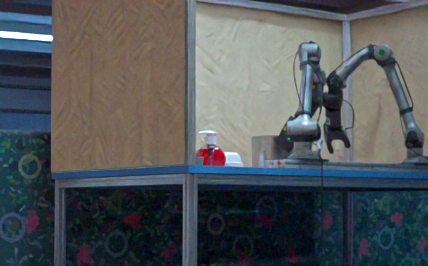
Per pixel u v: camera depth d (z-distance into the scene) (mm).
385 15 4750
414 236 5425
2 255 4291
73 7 4017
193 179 3332
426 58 4515
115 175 3710
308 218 5073
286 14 4803
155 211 4652
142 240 4614
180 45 3349
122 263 4561
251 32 4688
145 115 3522
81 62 3949
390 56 3940
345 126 4927
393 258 5344
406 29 4623
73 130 3984
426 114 4512
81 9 3963
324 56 4904
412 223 5420
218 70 4596
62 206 4137
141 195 4621
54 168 4106
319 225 5105
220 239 4815
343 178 3642
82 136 3920
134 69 3597
